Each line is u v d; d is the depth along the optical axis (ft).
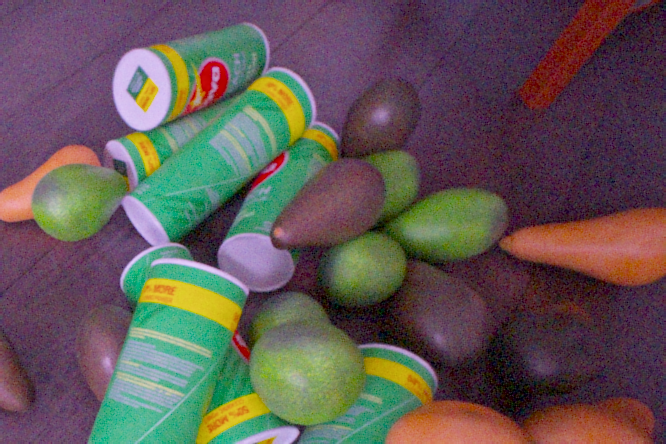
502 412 1.254
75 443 1.248
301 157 1.482
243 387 1.075
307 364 0.880
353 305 1.336
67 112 2.015
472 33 2.240
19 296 1.509
